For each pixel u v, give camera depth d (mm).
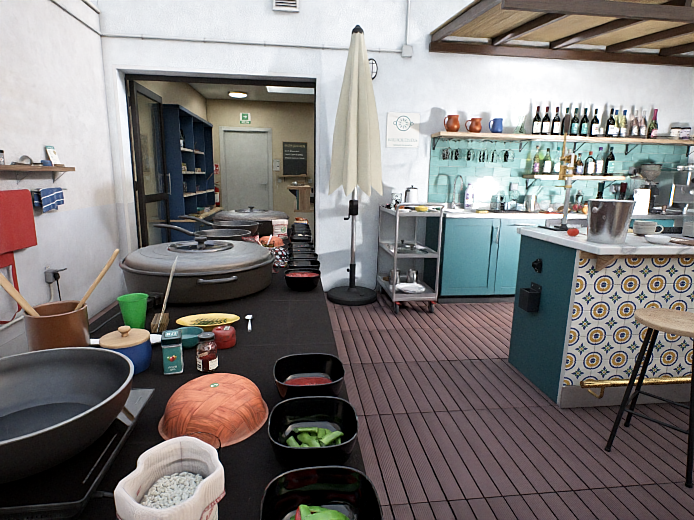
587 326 2180
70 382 761
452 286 3993
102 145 3748
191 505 424
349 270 4103
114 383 742
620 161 4551
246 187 8521
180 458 524
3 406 707
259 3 3822
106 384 749
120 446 643
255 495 622
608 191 4598
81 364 772
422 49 4074
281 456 638
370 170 3853
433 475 1729
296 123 8346
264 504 524
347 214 4308
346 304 3960
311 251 2244
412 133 4215
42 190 2732
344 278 4441
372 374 2597
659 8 2726
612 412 2224
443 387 2454
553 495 1632
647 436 2022
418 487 1661
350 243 4373
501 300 4153
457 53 4118
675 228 2675
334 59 3995
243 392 798
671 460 1850
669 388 2314
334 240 4346
